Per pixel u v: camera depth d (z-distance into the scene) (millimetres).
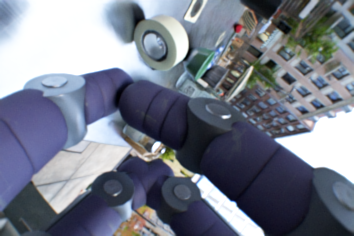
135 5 127
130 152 5583
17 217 799
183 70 432
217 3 292
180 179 75
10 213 773
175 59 146
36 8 63
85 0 86
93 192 58
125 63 180
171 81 404
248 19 4005
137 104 51
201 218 57
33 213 962
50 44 86
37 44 78
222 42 691
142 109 50
